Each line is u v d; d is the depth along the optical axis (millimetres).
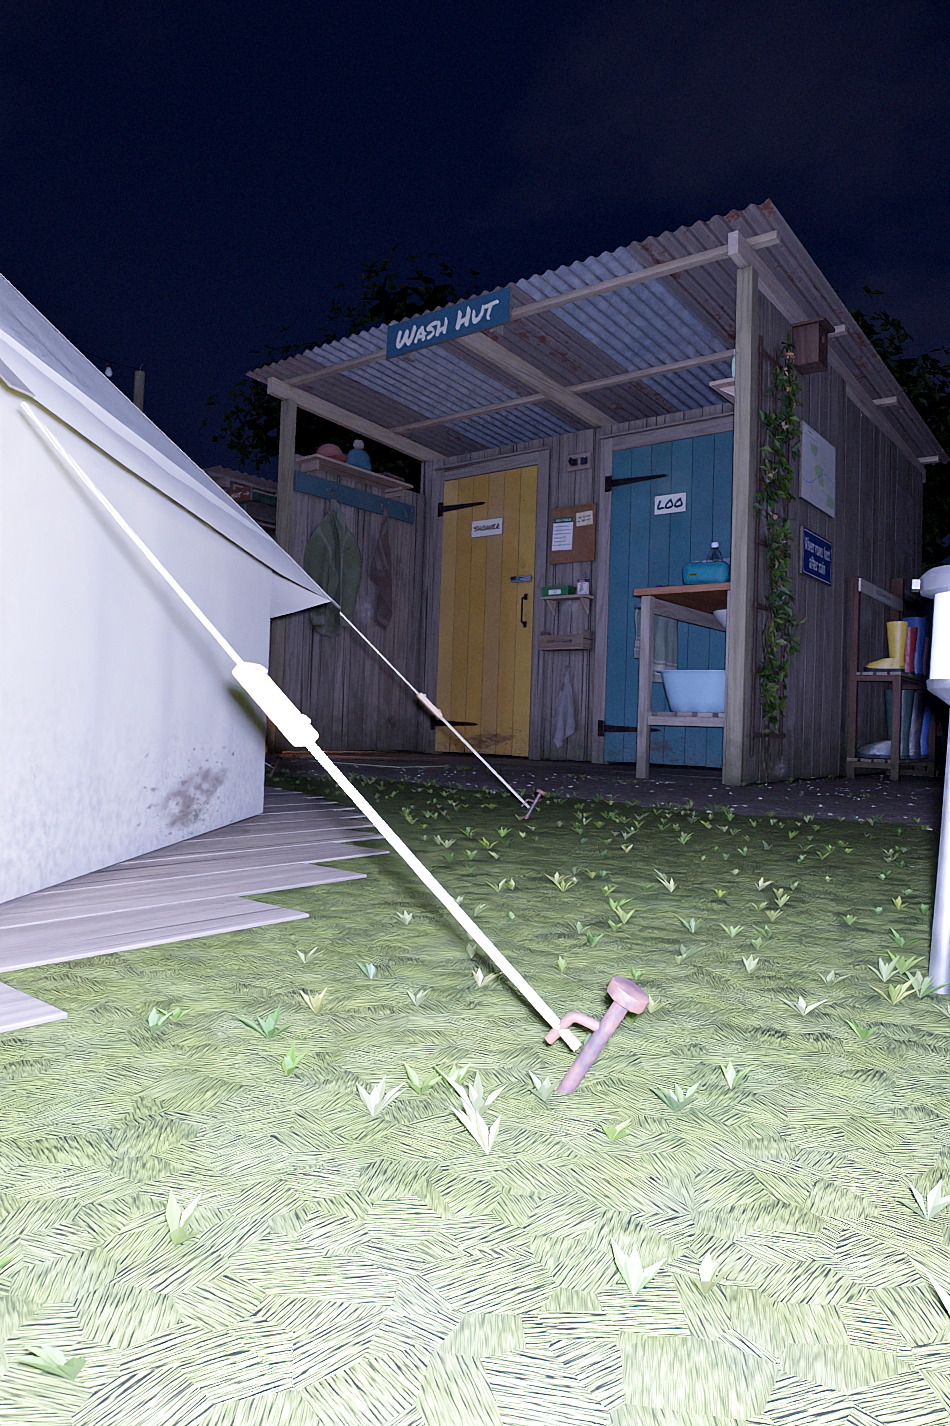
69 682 1073
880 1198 419
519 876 1316
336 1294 337
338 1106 507
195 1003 680
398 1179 427
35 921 904
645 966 834
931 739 5310
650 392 5490
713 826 2103
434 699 6465
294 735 598
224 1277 344
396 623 6392
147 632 1296
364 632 6148
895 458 5624
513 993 737
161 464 1348
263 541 1818
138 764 1286
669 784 3707
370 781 3108
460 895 1154
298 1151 451
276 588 2162
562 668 5839
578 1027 657
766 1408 282
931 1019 695
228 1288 337
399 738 6436
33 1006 644
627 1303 337
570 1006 707
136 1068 549
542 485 5955
